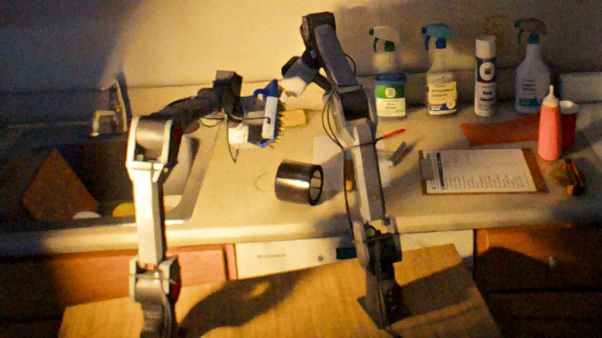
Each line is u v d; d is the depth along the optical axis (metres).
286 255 1.770
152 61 2.279
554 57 2.321
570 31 2.300
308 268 1.623
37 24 2.234
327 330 1.436
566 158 1.935
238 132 1.749
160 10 2.236
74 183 2.039
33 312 1.776
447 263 1.618
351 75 1.574
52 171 1.972
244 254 1.765
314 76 1.806
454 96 2.212
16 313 1.775
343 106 1.507
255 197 1.845
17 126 2.296
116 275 1.756
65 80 2.285
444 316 1.459
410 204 1.784
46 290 1.761
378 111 2.219
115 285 1.763
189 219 1.762
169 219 1.760
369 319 1.461
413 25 2.276
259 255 1.768
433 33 2.165
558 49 2.314
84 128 2.235
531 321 1.827
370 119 1.526
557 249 1.778
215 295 1.550
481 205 1.766
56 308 1.775
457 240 1.775
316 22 1.715
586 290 2.068
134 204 2.077
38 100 2.279
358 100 1.519
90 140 2.182
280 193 1.777
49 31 2.241
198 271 1.761
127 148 2.184
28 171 1.971
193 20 2.248
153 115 1.398
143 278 1.373
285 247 1.764
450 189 1.832
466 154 1.998
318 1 2.245
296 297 1.533
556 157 1.949
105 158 2.188
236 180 1.929
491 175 1.888
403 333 1.420
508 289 1.827
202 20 2.249
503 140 2.061
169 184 2.212
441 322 1.444
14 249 1.707
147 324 1.359
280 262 1.775
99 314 1.509
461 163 1.953
